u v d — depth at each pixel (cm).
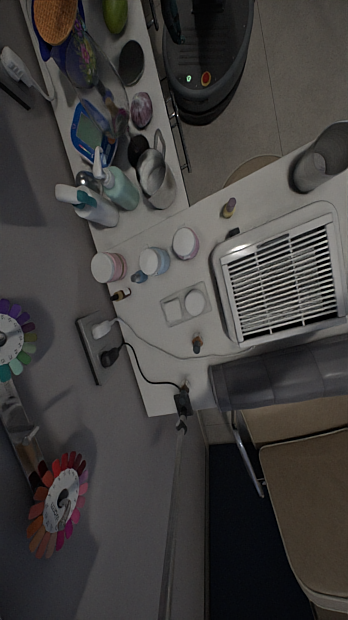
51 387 33.6
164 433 75.2
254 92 95.5
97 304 51.9
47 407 32.1
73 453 31.9
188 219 46.3
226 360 51.0
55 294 39.0
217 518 102.9
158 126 43.9
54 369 35.0
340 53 84.4
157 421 71.5
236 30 76.4
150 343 56.5
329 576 49.9
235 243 38.2
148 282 52.6
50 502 26.9
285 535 59.0
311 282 37.7
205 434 143.1
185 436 99.6
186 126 106.9
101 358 45.1
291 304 39.2
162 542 56.6
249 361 46.3
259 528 93.1
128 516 45.1
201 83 83.2
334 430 74.6
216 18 77.3
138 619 41.0
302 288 35.8
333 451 67.5
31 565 25.3
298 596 72.2
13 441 25.7
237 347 49.4
